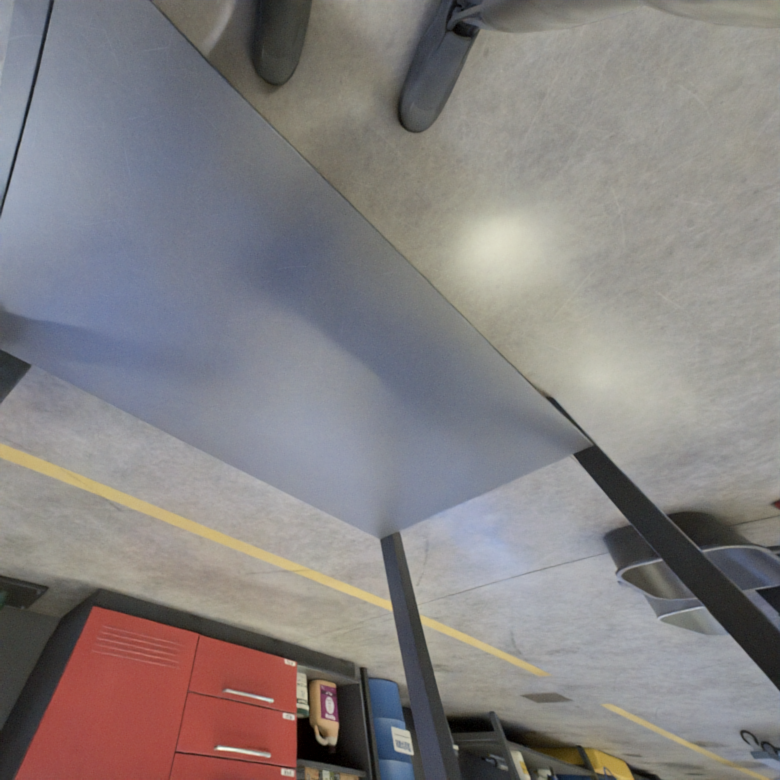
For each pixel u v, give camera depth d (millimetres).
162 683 1693
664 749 3407
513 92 528
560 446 755
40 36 400
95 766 1430
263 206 477
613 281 701
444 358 622
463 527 1306
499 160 579
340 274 533
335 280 539
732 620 530
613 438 978
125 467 1146
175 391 695
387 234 659
